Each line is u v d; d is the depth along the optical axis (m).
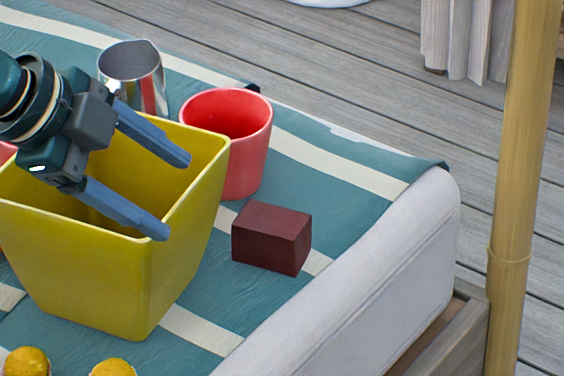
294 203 1.708
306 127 1.827
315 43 3.048
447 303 1.855
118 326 1.509
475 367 1.929
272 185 1.736
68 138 1.125
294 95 2.897
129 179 1.603
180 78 1.902
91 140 1.119
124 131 1.201
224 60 2.995
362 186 1.734
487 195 2.648
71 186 1.140
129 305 1.467
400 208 1.708
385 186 1.733
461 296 1.912
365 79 2.943
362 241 1.660
